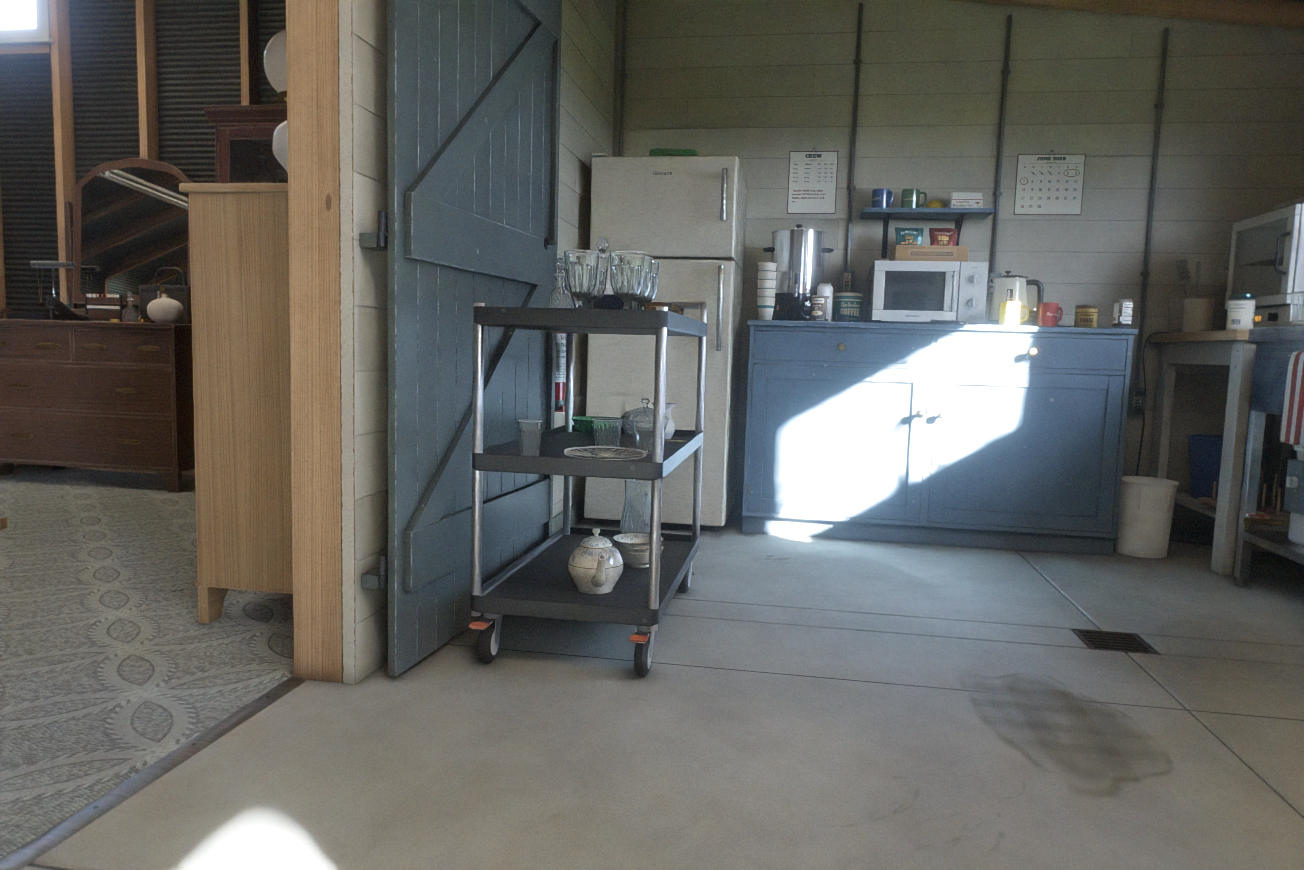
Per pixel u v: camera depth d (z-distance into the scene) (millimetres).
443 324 2100
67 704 1800
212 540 2306
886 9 3963
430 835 1361
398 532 1945
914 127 3991
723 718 1827
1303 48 3704
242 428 2261
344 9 1806
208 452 2284
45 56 4750
